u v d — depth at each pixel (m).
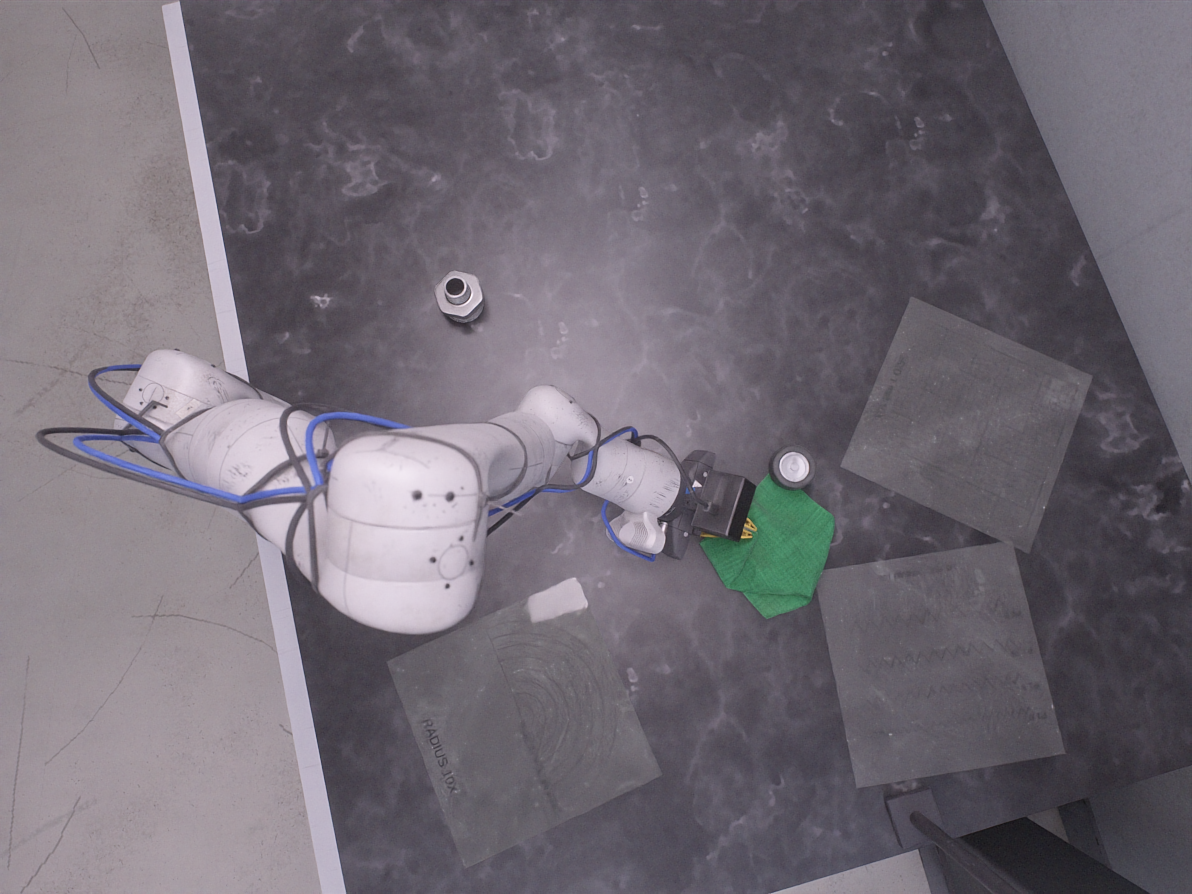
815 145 1.035
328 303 0.997
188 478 0.548
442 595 0.372
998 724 0.886
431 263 1.007
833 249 1.005
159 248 1.864
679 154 1.034
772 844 0.864
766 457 0.951
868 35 1.068
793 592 0.896
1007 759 0.879
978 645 0.904
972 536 0.929
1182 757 0.877
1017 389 0.965
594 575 0.925
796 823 0.868
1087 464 0.945
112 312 1.833
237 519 1.731
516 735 0.890
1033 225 1.009
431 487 0.357
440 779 0.881
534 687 0.900
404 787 0.880
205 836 1.600
